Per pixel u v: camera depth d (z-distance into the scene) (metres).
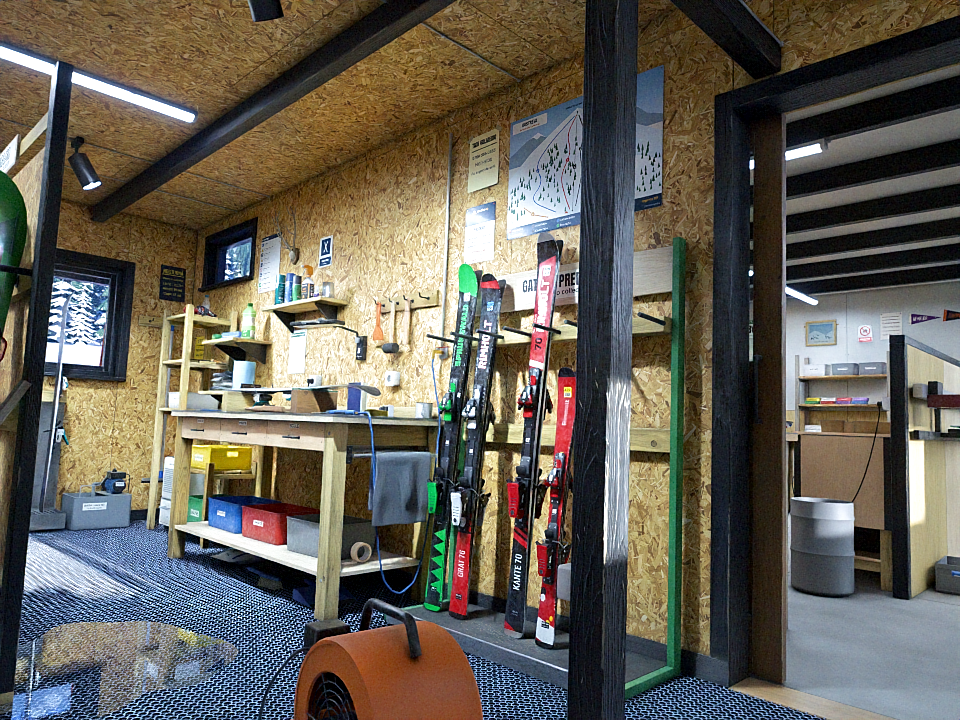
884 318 7.614
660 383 2.666
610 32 1.681
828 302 8.047
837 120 3.548
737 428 2.487
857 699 2.303
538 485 2.785
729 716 2.135
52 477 5.125
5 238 2.284
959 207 4.951
